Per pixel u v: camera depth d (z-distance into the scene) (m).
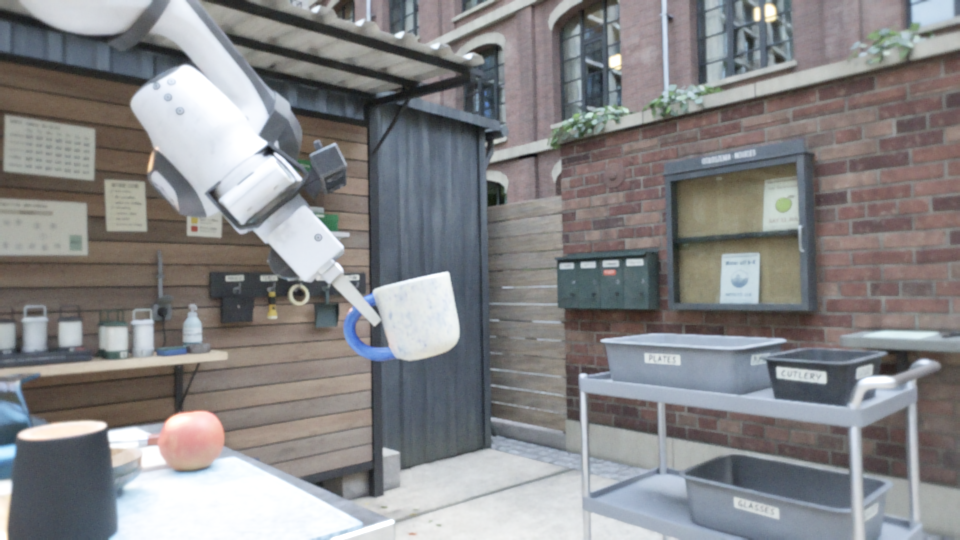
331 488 3.584
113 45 0.696
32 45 2.844
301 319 3.301
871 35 3.107
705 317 3.714
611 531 2.999
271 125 0.762
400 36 2.636
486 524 3.119
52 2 0.611
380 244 4.021
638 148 4.049
